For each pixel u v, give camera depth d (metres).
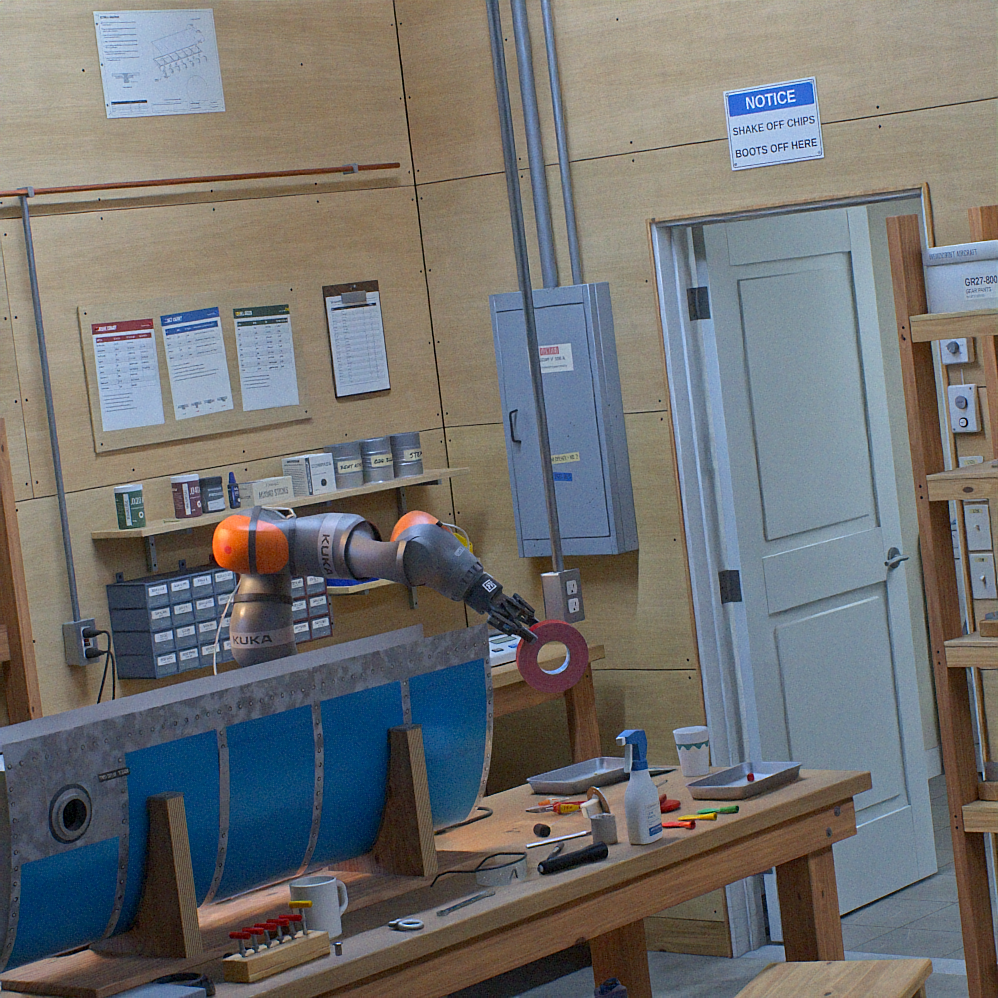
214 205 8.010
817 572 8.498
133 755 4.947
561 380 8.221
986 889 7.163
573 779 6.339
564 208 8.200
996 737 7.547
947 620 7.083
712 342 8.165
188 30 7.960
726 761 8.195
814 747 8.452
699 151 7.924
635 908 5.496
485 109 8.401
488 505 8.590
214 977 4.878
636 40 8.015
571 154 8.216
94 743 4.882
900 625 8.833
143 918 5.023
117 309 7.719
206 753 5.074
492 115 8.387
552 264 8.262
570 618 6.346
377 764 5.411
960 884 7.125
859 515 8.693
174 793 4.970
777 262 8.432
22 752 4.767
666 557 8.180
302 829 5.291
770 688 8.286
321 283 8.308
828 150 7.651
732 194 7.871
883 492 8.794
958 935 8.157
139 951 5.042
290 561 6.087
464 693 5.578
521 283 6.318
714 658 8.174
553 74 8.162
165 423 7.829
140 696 5.187
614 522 8.163
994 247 6.883
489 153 8.413
